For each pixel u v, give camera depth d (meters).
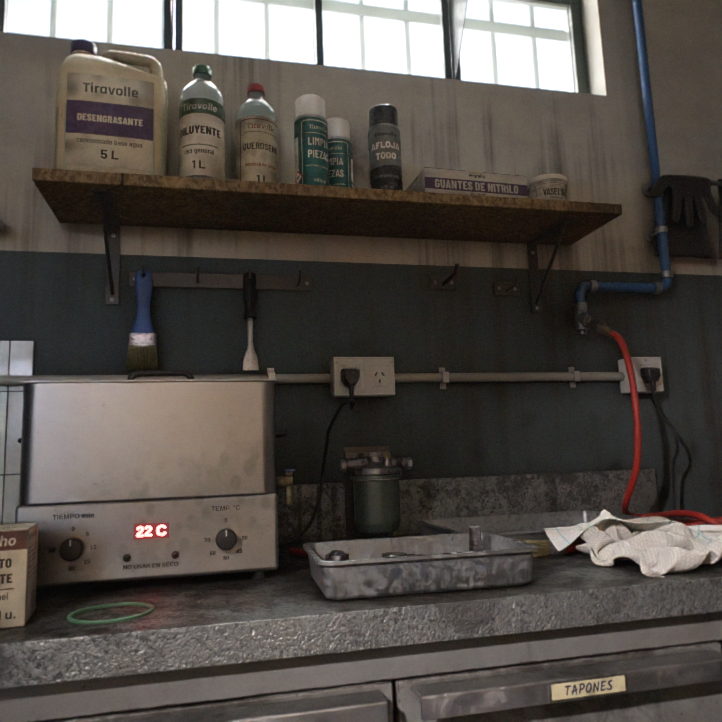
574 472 1.403
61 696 0.623
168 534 0.845
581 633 0.753
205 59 1.368
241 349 1.293
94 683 0.631
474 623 0.704
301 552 1.047
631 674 0.724
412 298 1.394
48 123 1.273
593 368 1.469
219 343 1.285
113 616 0.692
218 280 1.297
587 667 0.738
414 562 0.745
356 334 1.353
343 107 1.424
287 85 1.402
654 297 1.535
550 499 1.380
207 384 0.886
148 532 0.840
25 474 0.821
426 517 1.312
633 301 1.520
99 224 1.266
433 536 0.924
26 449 0.826
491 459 1.380
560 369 1.450
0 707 0.610
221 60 1.376
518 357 1.430
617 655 0.760
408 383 1.363
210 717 0.633
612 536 0.959
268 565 0.869
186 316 1.278
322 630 0.666
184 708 0.646
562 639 0.747
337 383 1.279
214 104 1.194
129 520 0.838
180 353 1.265
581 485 1.401
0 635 0.629
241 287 1.306
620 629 0.765
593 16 1.644
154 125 1.165
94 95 1.137
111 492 0.838
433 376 1.355
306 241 1.358
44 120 1.272
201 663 0.636
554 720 0.730
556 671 0.729
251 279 1.271
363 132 1.426
